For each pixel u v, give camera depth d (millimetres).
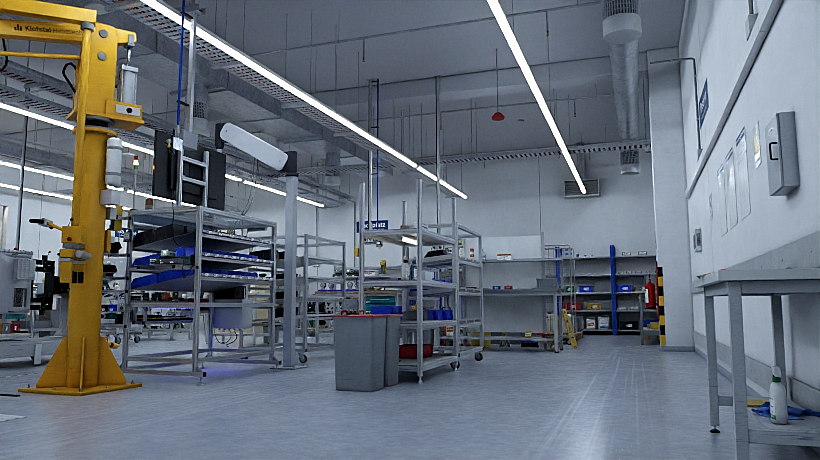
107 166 5247
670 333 9148
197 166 6572
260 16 8517
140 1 5371
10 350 6802
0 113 12667
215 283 6353
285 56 9904
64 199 16369
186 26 5778
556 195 15460
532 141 15120
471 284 10295
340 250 17239
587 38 9253
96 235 5204
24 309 7130
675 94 9466
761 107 3774
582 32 9048
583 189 14084
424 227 6341
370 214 10686
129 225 5864
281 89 7733
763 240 3899
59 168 12066
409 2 8146
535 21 8698
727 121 5127
